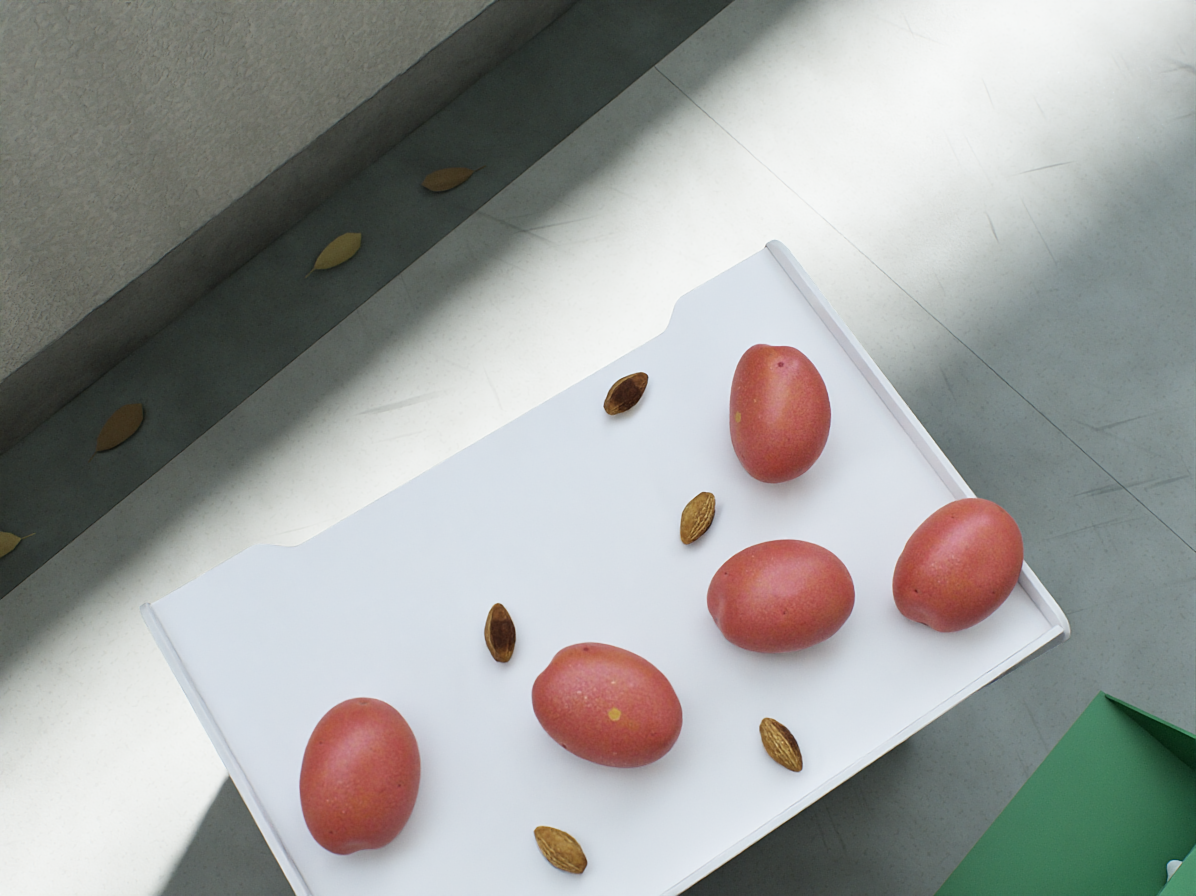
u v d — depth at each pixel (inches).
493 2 52.65
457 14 51.39
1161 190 55.51
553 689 30.75
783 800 32.20
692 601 33.63
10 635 48.33
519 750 32.36
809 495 34.59
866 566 34.06
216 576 33.43
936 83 56.74
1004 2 58.12
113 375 51.64
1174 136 56.33
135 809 46.62
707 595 32.86
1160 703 48.93
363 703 31.06
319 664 32.84
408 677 32.81
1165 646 49.59
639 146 55.34
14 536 49.25
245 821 46.61
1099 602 50.03
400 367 52.00
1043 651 34.97
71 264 45.25
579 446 34.79
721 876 46.57
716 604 32.53
